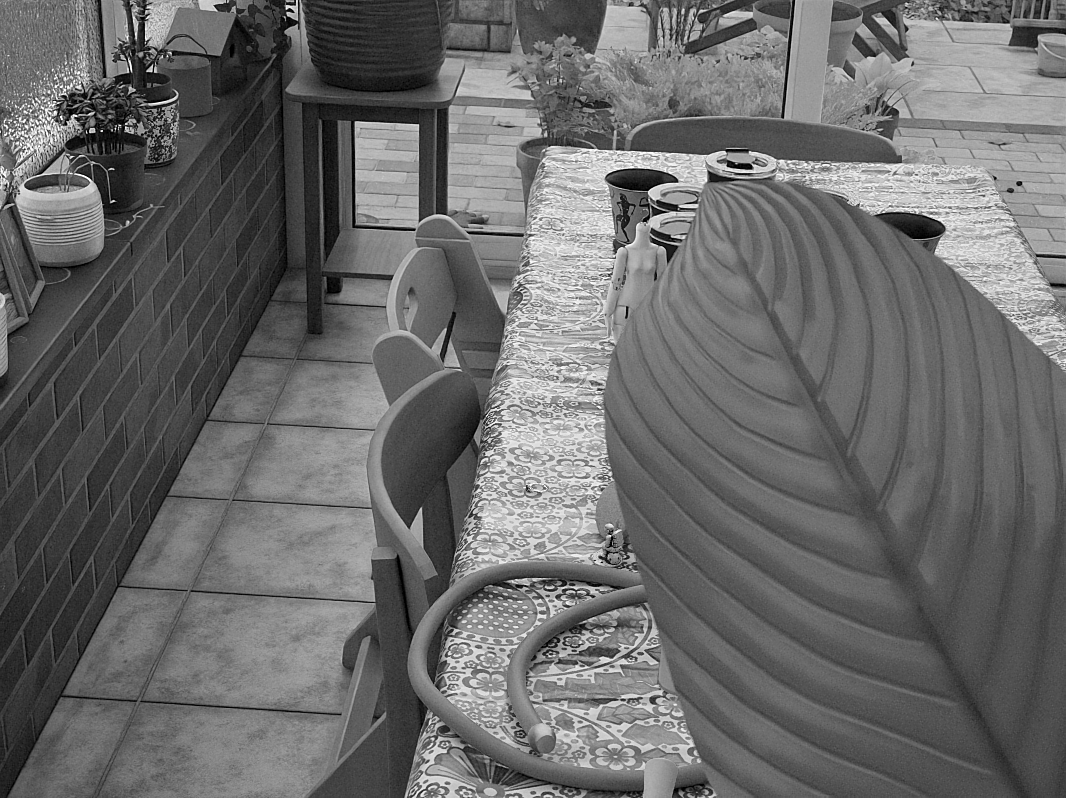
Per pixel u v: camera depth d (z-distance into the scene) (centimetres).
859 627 43.1
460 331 261.0
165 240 330.2
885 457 44.7
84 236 280.4
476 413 213.3
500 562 175.1
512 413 205.1
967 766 41.3
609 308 196.4
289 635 298.2
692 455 46.5
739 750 42.7
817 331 47.5
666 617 45.5
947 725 41.7
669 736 150.9
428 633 162.1
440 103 383.6
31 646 264.8
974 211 277.4
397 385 218.8
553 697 155.5
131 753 267.7
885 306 46.8
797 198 50.1
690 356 48.3
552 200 273.2
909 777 41.4
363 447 361.6
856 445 45.3
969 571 42.5
